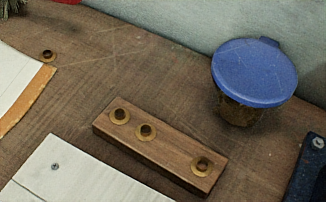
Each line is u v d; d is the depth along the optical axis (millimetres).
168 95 466
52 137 373
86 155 364
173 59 505
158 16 524
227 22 472
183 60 506
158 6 511
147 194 344
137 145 395
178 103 459
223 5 456
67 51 499
